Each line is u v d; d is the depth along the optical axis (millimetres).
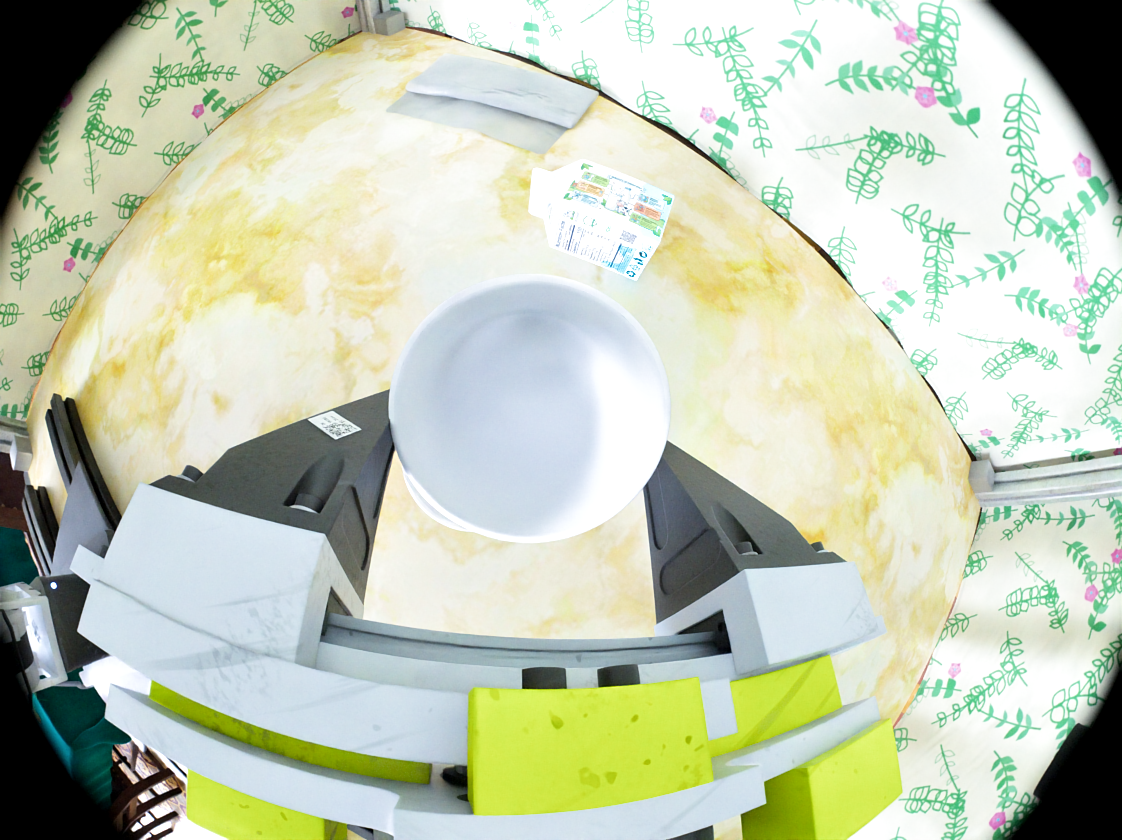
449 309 81
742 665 61
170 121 204
